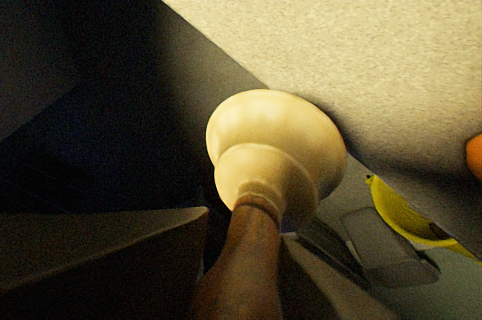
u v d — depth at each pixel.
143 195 1.686
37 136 1.717
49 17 1.136
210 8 0.165
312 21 0.152
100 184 1.769
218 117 0.149
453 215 0.185
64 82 1.204
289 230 0.092
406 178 0.182
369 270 1.083
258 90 0.139
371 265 1.037
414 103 0.157
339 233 1.345
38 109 1.014
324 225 1.314
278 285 1.512
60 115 1.546
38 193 1.773
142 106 1.324
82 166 1.730
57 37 1.181
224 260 0.057
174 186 1.552
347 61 0.157
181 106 1.252
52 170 1.862
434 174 0.174
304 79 0.169
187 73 1.155
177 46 1.106
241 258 0.057
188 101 1.226
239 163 0.098
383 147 0.176
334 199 1.250
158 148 1.436
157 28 1.093
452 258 1.013
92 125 1.505
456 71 0.143
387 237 1.062
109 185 1.744
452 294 0.954
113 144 1.531
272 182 0.088
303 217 0.088
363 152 0.182
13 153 1.906
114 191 1.760
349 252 1.311
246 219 0.071
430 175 0.176
